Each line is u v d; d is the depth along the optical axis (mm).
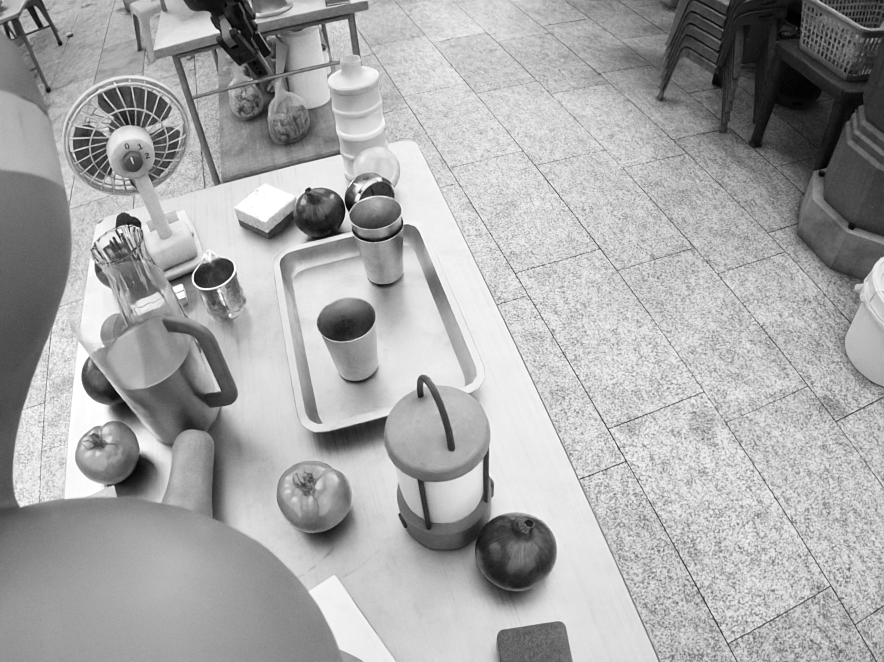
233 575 222
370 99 956
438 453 525
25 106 214
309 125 2129
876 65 1573
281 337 853
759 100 2394
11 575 182
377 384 791
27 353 231
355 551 652
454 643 582
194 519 238
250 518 683
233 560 229
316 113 2179
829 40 1827
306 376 800
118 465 682
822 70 1885
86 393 811
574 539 643
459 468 525
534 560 570
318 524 629
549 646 544
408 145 1129
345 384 794
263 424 764
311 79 2124
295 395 752
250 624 210
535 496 680
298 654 221
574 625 584
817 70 1888
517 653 542
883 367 1548
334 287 905
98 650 173
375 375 800
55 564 189
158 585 198
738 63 2207
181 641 188
